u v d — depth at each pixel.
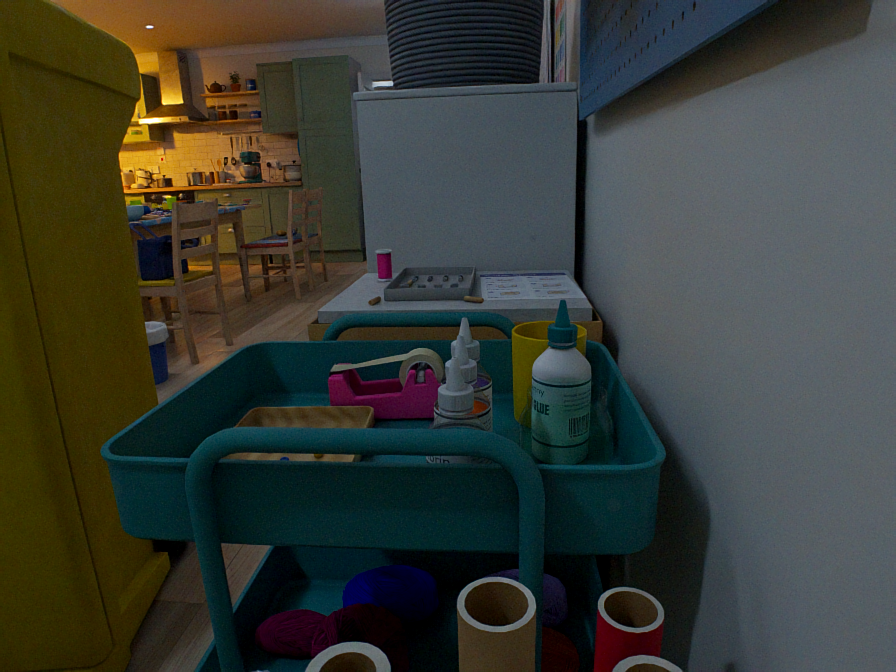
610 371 0.603
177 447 0.554
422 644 0.702
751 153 0.351
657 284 0.577
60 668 1.055
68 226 1.080
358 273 5.816
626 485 0.399
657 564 0.577
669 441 0.537
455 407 0.429
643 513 0.408
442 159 1.054
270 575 0.772
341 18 5.567
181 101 6.532
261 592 0.742
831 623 0.262
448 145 1.047
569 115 1.014
